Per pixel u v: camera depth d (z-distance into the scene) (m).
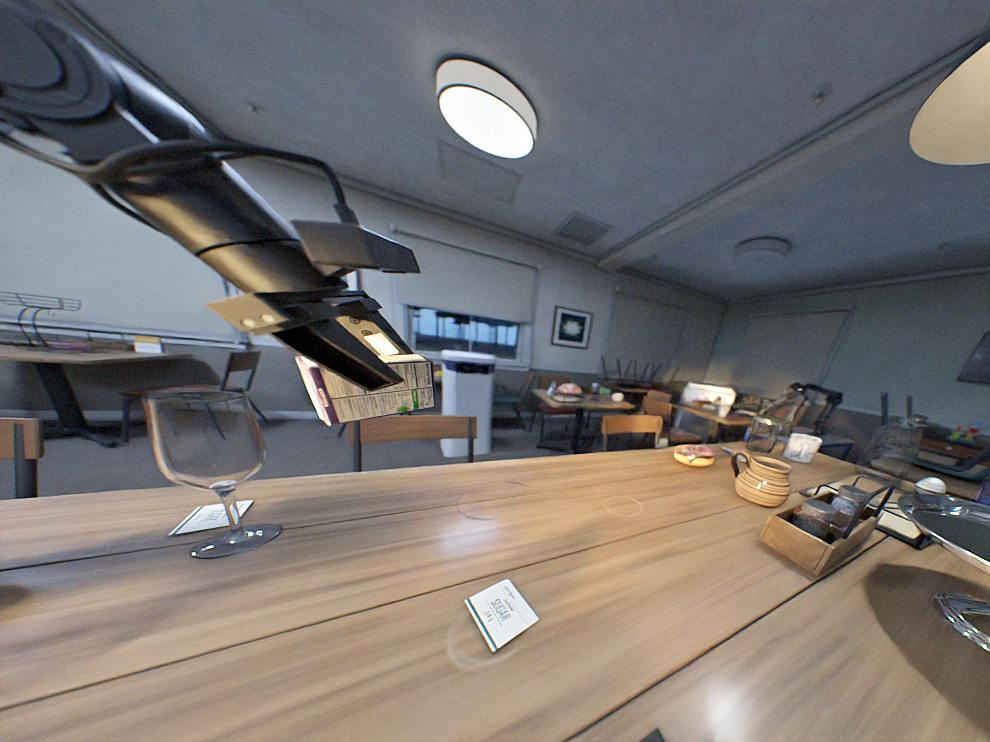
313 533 0.319
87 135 0.128
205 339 2.169
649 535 0.391
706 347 4.777
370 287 2.512
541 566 0.312
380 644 0.215
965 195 1.574
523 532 0.365
